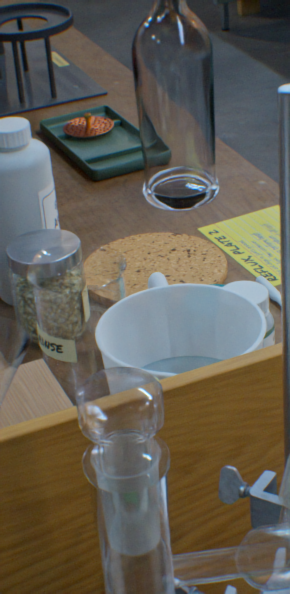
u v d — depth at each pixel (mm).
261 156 3600
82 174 1418
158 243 1232
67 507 715
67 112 1595
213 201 1333
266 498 651
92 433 697
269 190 1348
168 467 734
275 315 1114
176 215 1308
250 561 806
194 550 778
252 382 732
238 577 808
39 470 693
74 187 1387
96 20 4882
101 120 1529
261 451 762
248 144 3684
